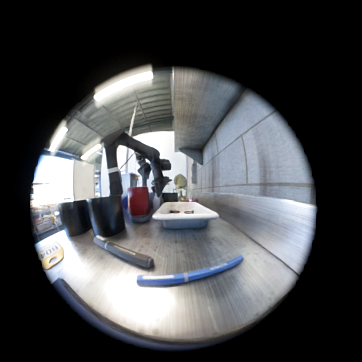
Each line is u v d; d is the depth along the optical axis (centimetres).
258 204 11.1
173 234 17.7
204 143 47.5
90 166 103.6
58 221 99.8
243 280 5.0
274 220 7.2
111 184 28.5
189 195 91.8
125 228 19.7
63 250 5.5
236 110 11.3
